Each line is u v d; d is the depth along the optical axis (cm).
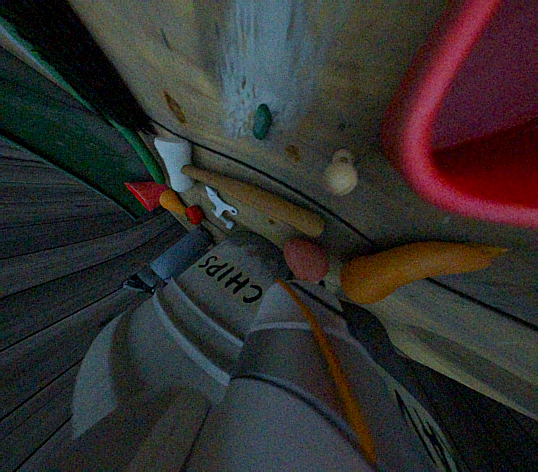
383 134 5.3
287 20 8.0
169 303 12.9
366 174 10.4
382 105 7.7
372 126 8.3
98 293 34.1
